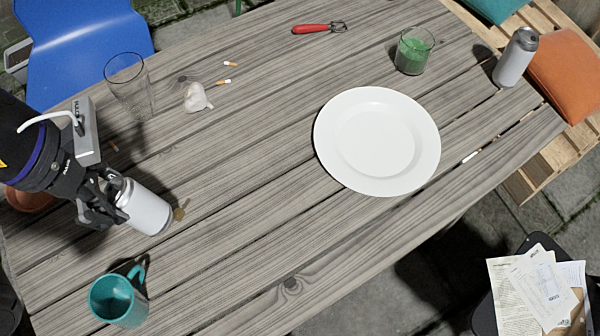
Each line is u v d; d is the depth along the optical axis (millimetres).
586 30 1763
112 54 1378
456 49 1044
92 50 1393
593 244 1537
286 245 795
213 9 2124
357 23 1076
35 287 736
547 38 1531
